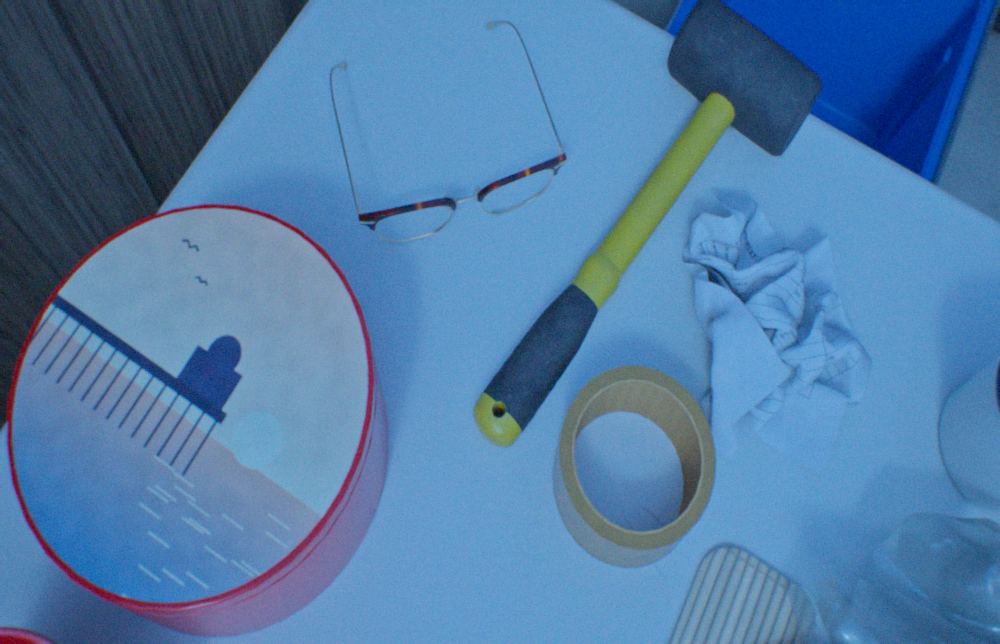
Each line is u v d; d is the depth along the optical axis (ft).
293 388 1.523
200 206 1.635
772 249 2.019
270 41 2.688
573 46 2.198
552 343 1.822
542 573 1.751
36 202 2.058
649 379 1.736
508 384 1.792
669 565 1.770
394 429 1.835
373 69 2.142
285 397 1.517
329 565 1.612
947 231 2.073
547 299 1.956
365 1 2.211
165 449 1.475
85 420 1.484
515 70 2.164
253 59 2.645
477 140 2.088
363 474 1.546
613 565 1.759
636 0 5.351
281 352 1.545
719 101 2.023
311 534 1.441
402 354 1.893
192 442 1.481
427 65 2.154
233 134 2.058
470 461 1.821
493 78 2.152
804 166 2.114
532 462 1.827
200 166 2.026
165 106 2.350
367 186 2.030
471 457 1.824
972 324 1.993
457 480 1.805
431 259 1.975
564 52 2.190
